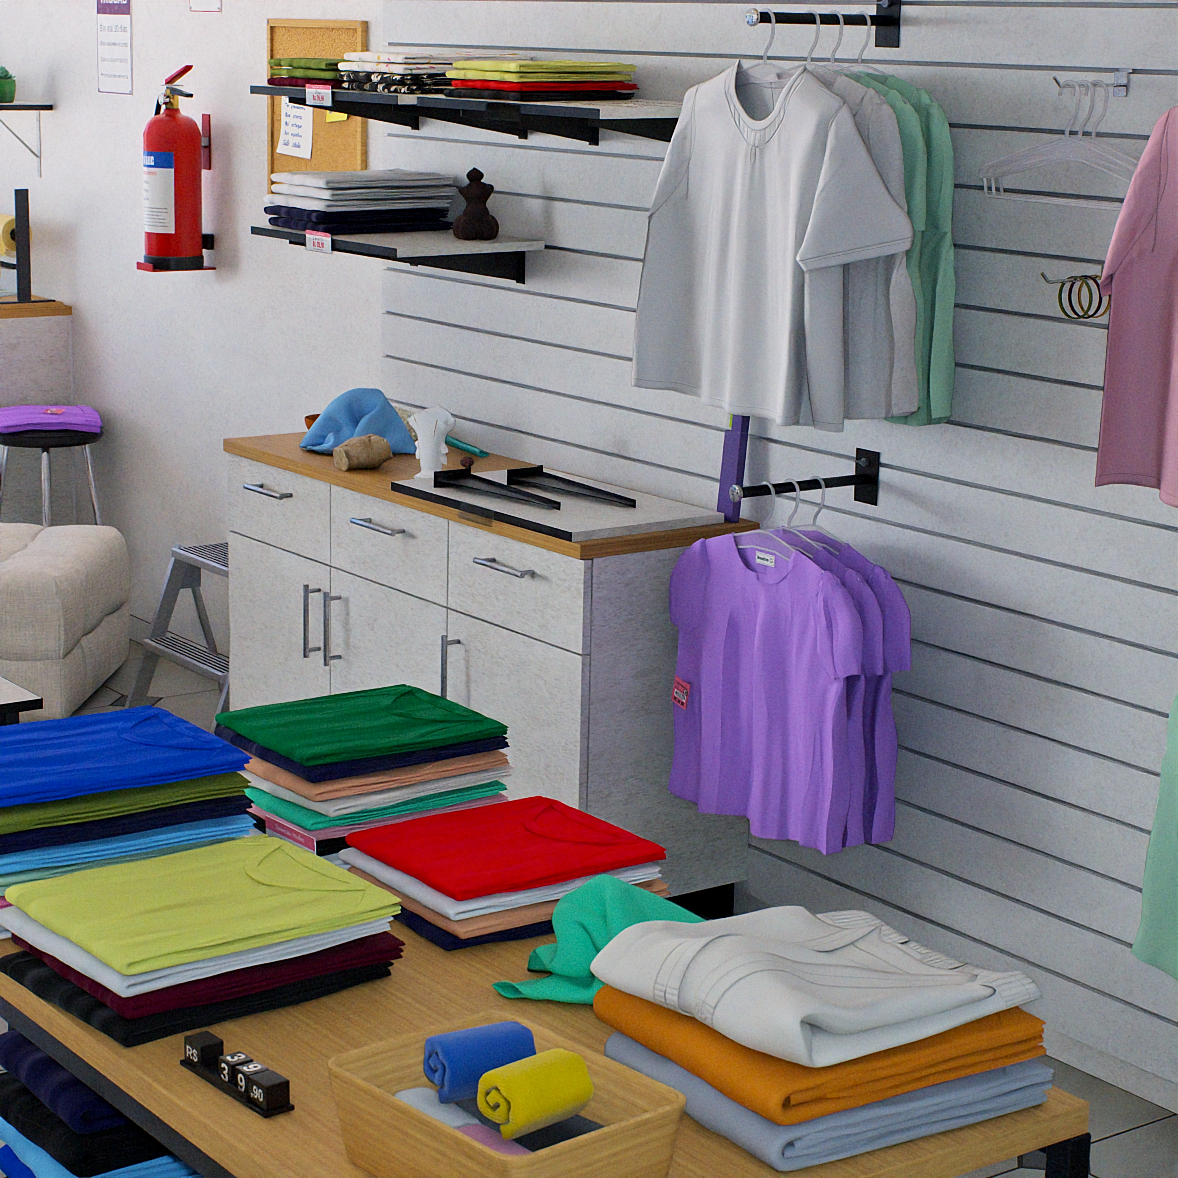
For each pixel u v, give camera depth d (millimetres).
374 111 5562
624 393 5116
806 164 4135
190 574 6288
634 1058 2346
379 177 5400
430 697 3165
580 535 4600
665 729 4771
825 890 4778
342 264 5989
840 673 4301
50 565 6191
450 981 2611
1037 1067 2334
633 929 2367
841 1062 2209
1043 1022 2328
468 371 5568
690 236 4449
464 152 5486
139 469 6983
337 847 2944
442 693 4950
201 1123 2271
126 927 2475
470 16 5410
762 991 2208
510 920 2703
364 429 5419
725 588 4531
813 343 4172
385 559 5143
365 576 5214
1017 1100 2320
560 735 4705
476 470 5303
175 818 2769
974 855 4440
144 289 6838
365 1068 2209
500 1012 2298
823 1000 2239
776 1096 2156
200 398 6645
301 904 2561
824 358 4173
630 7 4962
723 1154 2225
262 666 5618
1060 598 4206
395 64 5061
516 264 5351
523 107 4661
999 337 4253
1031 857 4327
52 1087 2789
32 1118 2816
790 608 4398
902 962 2384
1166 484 3600
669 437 5012
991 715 4368
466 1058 2146
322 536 5340
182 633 6881
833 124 4106
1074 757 4220
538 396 5362
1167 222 3566
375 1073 2216
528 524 4691
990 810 4395
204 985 2468
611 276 5108
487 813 2945
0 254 7197
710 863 4902
